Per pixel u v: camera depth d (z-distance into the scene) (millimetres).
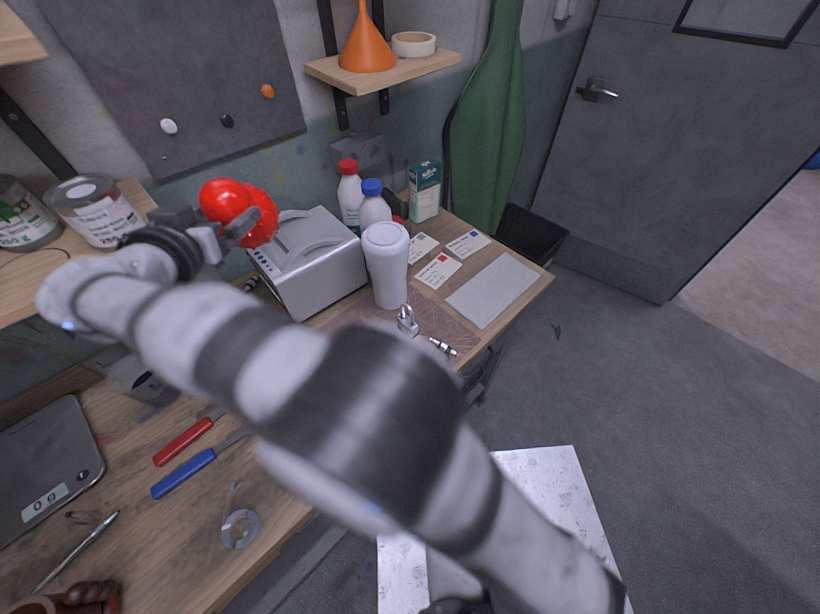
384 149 918
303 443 100
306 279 688
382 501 98
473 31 964
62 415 623
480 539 139
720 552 1239
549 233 1709
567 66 1441
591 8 1317
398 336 124
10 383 654
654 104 1371
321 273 707
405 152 1052
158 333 138
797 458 1450
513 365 1721
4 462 571
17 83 455
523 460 627
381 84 635
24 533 523
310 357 129
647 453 1457
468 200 1354
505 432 1508
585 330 1864
